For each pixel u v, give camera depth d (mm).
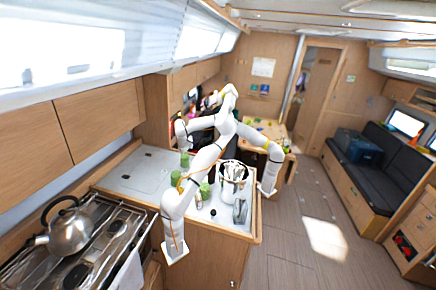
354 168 2490
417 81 2052
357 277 1701
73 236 790
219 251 1057
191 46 1261
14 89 406
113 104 1123
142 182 1228
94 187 1122
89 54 547
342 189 2582
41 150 761
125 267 785
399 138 2451
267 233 2008
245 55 3127
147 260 1158
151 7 697
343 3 846
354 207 2268
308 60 4771
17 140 674
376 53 2511
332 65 2928
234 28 2269
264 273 1652
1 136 627
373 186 2183
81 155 957
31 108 701
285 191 2629
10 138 653
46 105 751
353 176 2369
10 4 338
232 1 1064
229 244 1005
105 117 1077
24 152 702
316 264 1768
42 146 762
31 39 392
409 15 884
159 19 778
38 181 770
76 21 459
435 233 1517
